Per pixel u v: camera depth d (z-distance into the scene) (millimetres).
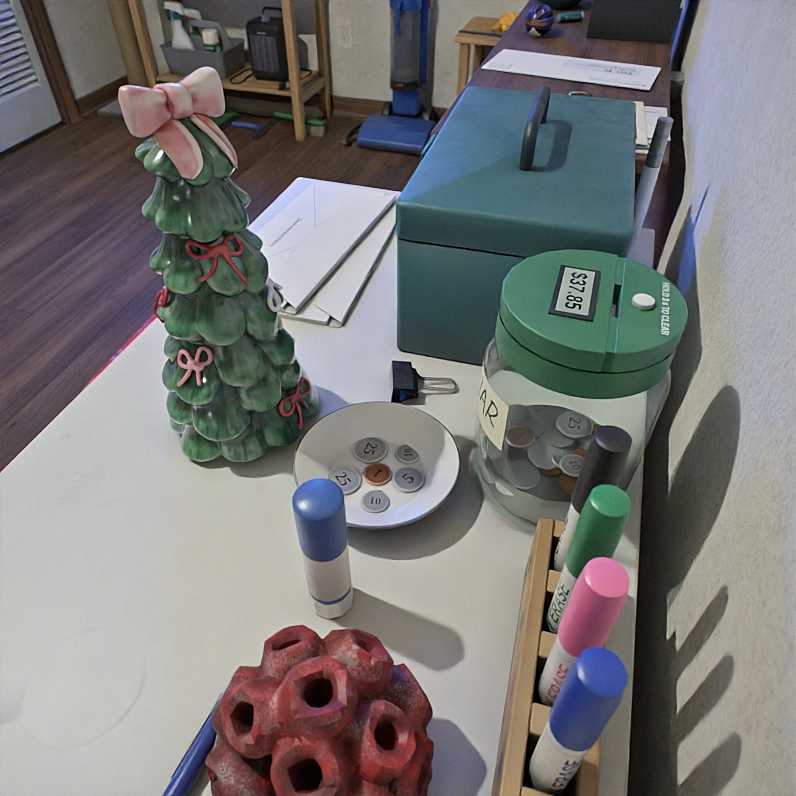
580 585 220
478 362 512
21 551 387
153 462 439
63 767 300
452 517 406
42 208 2314
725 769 256
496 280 456
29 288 1932
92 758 303
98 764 301
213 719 270
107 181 2479
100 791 293
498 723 315
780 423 280
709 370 425
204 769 300
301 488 300
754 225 394
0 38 2550
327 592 335
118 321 1809
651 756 361
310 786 245
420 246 455
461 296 473
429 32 2662
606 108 570
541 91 505
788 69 396
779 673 229
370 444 439
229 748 259
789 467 260
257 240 383
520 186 454
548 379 316
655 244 870
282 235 650
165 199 336
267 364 405
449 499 416
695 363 471
